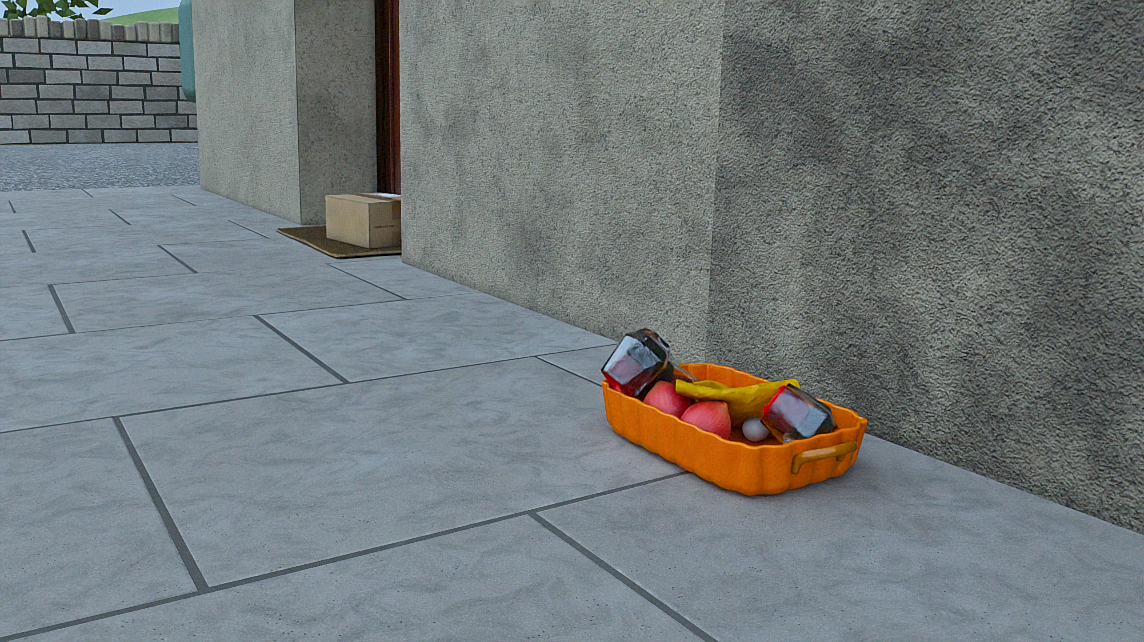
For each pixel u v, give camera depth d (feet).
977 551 3.364
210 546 3.275
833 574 3.182
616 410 4.400
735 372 4.776
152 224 11.779
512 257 7.400
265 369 5.479
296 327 6.532
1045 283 3.743
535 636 2.772
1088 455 3.658
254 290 7.761
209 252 9.687
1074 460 3.710
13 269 8.472
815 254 4.766
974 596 3.042
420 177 8.705
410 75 8.669
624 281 6.177
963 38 3.934
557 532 3.474
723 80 5.197
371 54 11.987
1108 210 3.497
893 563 3.266
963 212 4.026
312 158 11.832
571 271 6.703
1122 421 3.531
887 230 4.375
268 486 3.808
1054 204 3.676
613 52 6.020
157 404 4.795
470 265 8.026
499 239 7.548
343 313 7.000
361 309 7.149
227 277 8.309
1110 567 3.247
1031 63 3.692
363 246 9.860
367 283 8.174
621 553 3.309
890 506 3.749
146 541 3.287
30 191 15.754
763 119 4.973
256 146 13.332
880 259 4.426
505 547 3.335
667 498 3.790
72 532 3.331
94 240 10.349
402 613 2.878
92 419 4.546
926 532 3.516
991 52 3.833
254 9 12.778
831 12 4.513
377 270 8.845
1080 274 3.616
